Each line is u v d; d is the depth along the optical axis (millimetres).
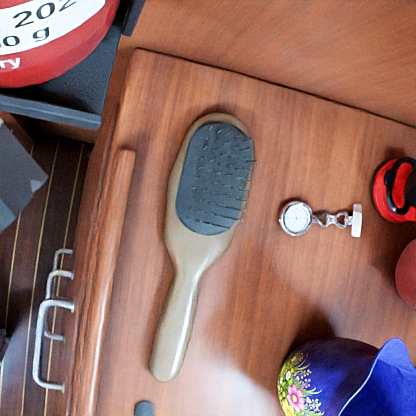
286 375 347
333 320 409
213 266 375
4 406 999
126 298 351
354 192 422
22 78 143
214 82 385
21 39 106
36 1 88
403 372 313
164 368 339
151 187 363
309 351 349
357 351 321
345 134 423
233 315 378
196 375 364
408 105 392
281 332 391
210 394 367
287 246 397
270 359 386
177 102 374
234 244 382
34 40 111
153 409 348
